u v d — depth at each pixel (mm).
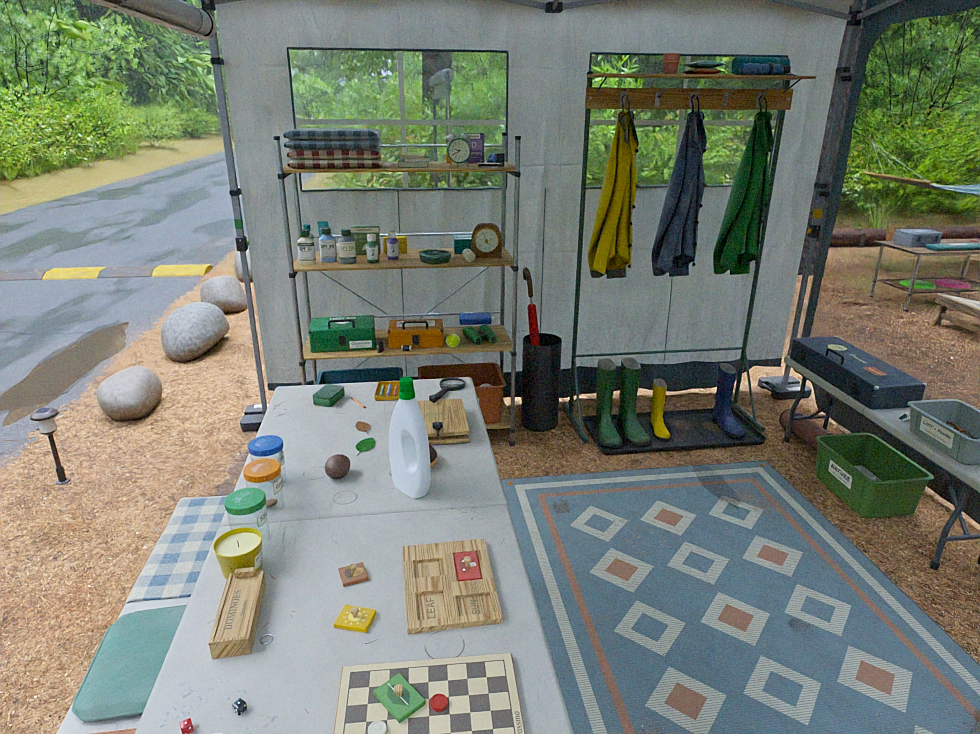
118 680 1365
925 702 1856
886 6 2914
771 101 3025
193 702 1002
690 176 3000
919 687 1904
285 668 1063
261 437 1569
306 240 2802
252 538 1288
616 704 1844
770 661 1988
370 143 2649
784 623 2134
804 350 3080
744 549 2489
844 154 3303
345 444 1760
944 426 2297
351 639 1121
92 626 2110
